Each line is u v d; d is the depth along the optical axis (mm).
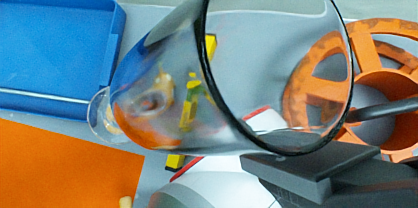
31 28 503
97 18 487
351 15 646
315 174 57
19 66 492
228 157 194
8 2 515
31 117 475
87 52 477
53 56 486
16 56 497
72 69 476
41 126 469
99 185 435
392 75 341
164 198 182
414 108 286
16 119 478
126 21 482
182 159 408
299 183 61
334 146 71
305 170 60
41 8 507
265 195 179
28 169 457
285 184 67
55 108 467
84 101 454
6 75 493
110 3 454
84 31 486
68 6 492
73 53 481
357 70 411
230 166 193
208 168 196
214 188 178
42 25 501
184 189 181
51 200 442
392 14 611
